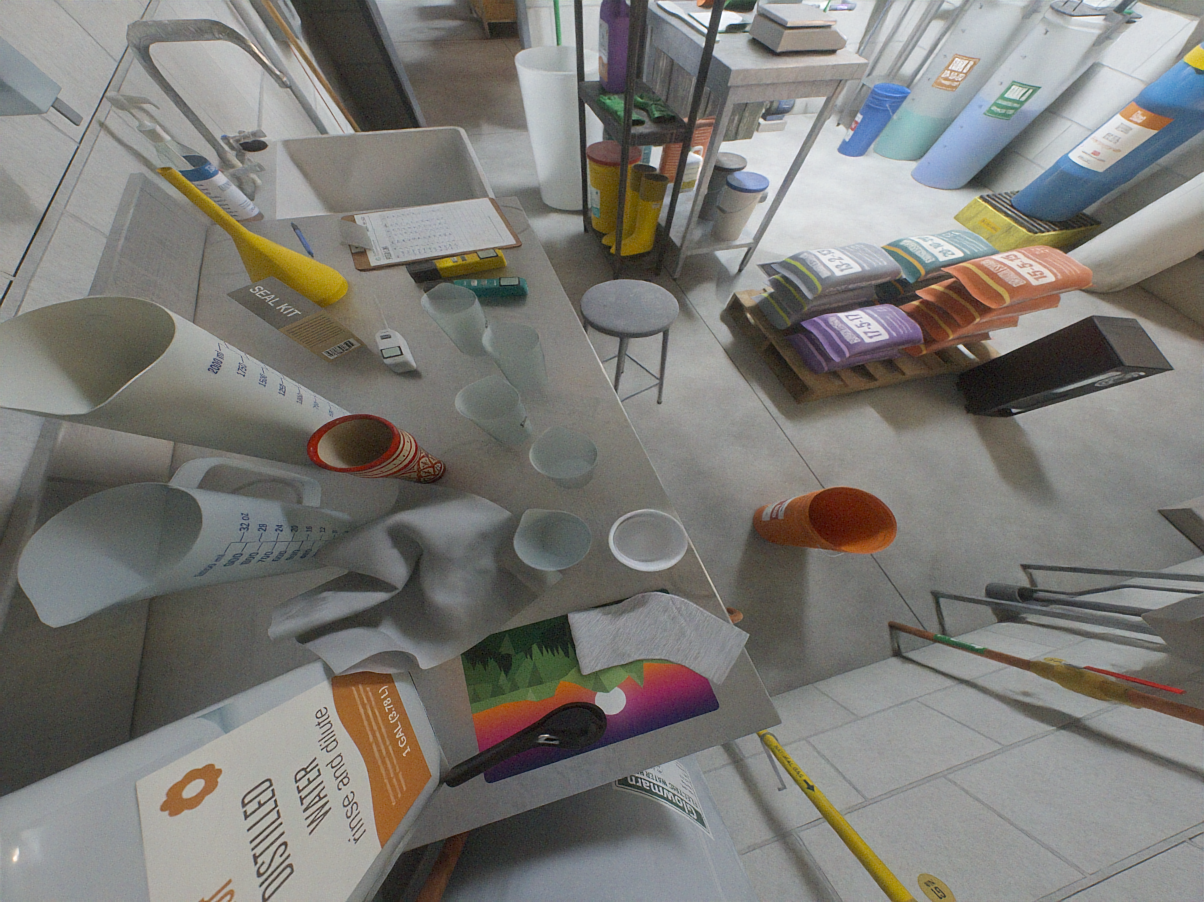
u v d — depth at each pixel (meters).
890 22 2.319
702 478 1.315
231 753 0.151
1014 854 0.490
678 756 0.264
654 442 1.378
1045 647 0.938
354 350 0.428
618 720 0.270
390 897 0.421
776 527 1.074
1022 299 1.129
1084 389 1.200
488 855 0.296
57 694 0.233
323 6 1.730
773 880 0.530
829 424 1.446
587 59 1.591
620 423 0.394
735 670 0.290
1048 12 1.645
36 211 0.338
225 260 0.492
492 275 0.498
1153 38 1.644
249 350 0.422
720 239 1.664
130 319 0.239
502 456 0.371
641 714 0.273
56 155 0.375
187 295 0.444
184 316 0.429
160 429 0.231
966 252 1.312
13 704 0.216
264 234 0.521
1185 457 1.435
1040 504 1.317
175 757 0.138
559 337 0.449
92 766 0.125
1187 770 0.546
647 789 0.370
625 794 0.355
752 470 1.338
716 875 0.300
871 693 0.919
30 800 0.110
